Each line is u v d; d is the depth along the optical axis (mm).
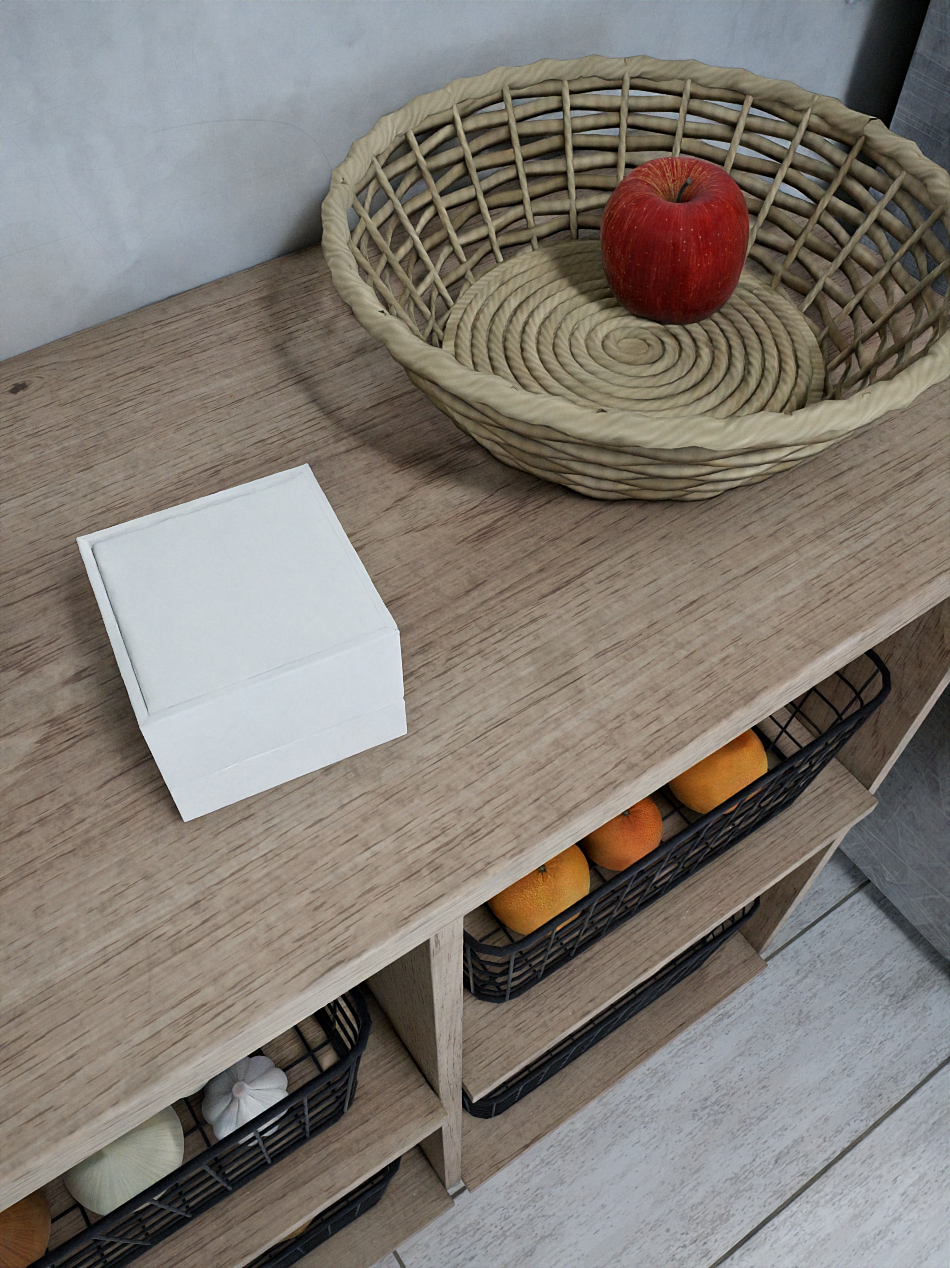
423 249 535
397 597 449
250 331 555
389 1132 675
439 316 564
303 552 374
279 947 357
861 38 758
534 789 395
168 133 511
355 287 431
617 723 413
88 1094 328
